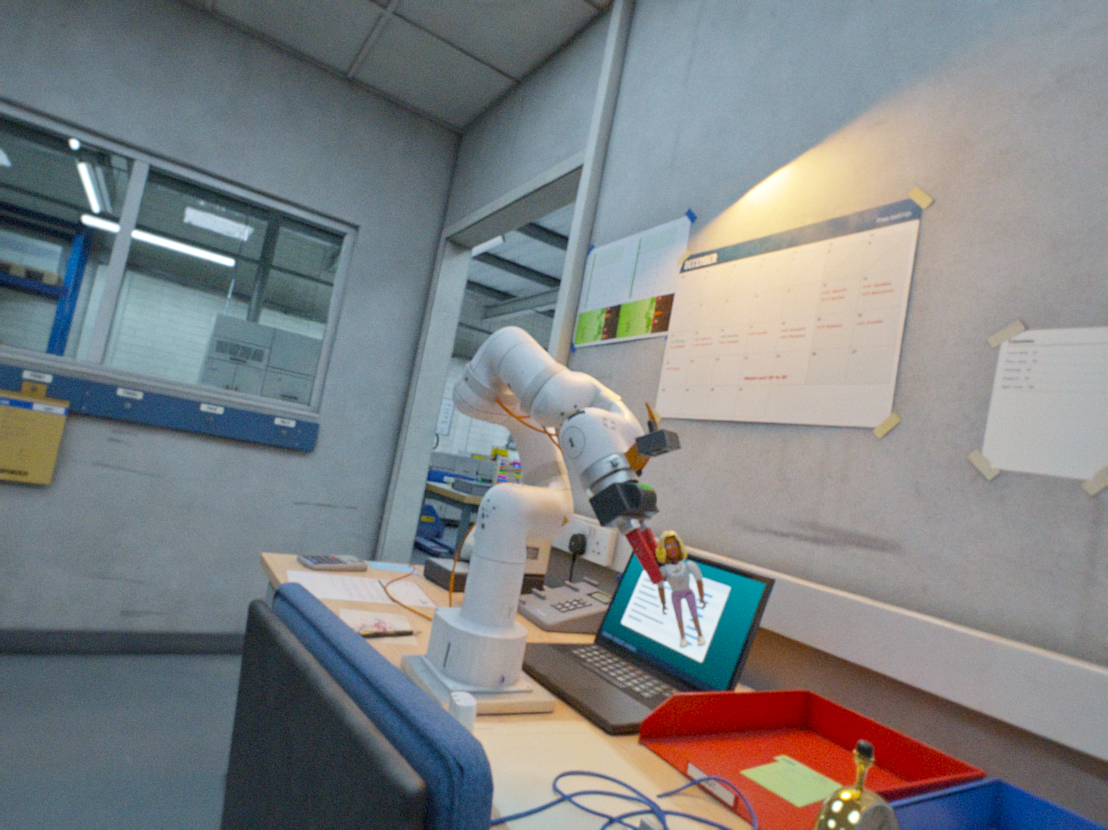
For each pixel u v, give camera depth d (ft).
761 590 3.306
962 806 2.369
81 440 8.147
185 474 8.772
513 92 9.163
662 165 5.785
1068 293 2.941
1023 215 3.168
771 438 4.177
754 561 4.098
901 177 3.766
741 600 3.365
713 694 2.944
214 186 8.962
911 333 3.527
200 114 8.720
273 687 1.903
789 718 3.226
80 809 5.233
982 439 3.122
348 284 9.843
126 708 7.019
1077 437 2.797
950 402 3.282
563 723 2.761
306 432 9.478
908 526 3.335
